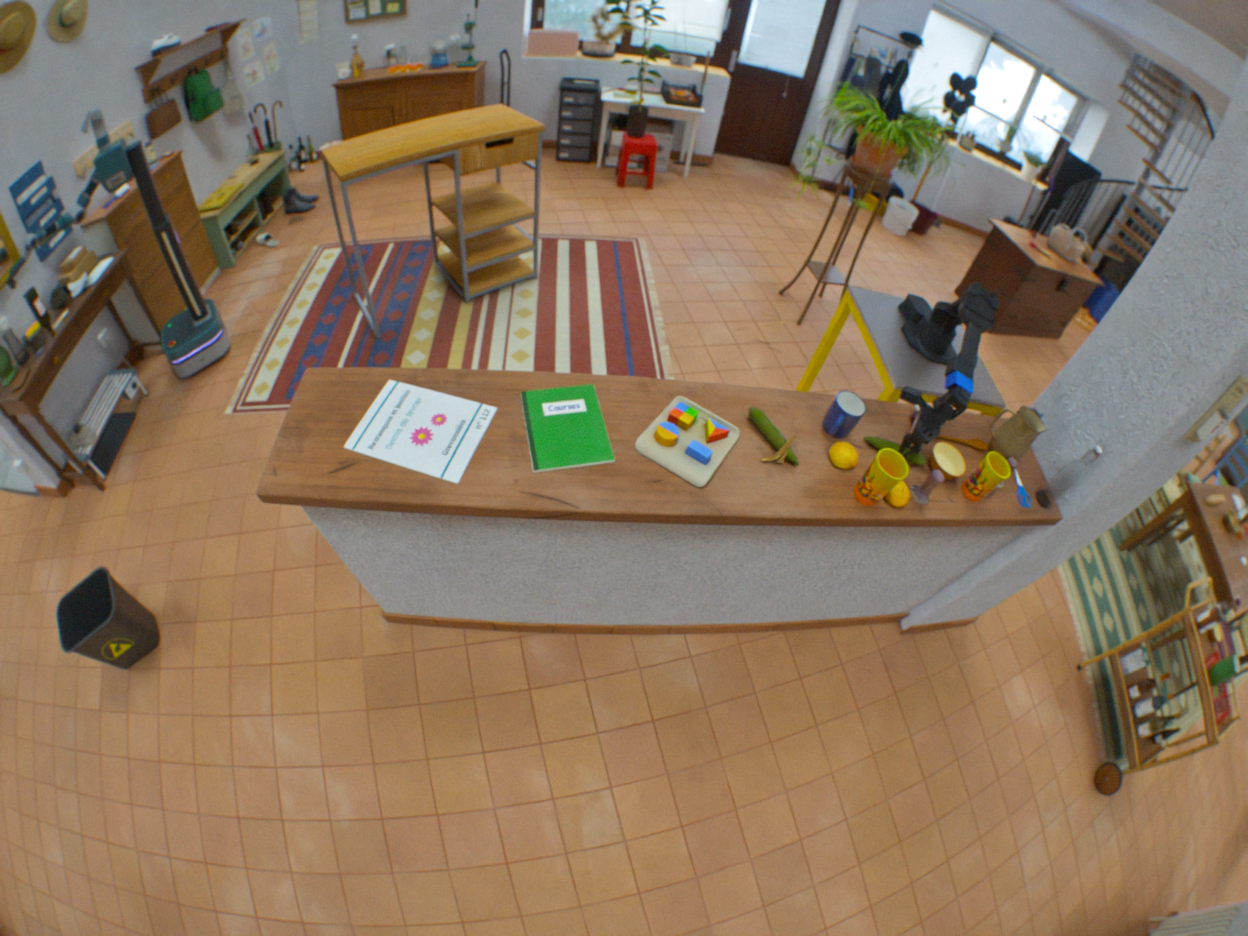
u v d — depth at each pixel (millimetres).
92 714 1224
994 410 1408
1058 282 3103
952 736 1729
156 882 940
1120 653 1735
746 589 1552
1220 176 471
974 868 1383
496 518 1134
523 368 2553
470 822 1418
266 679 1550
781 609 1743
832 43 3448
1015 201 4349
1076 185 3778
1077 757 1649
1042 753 1673
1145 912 1015
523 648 1795
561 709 1689
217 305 2635
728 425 1164
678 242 3438
